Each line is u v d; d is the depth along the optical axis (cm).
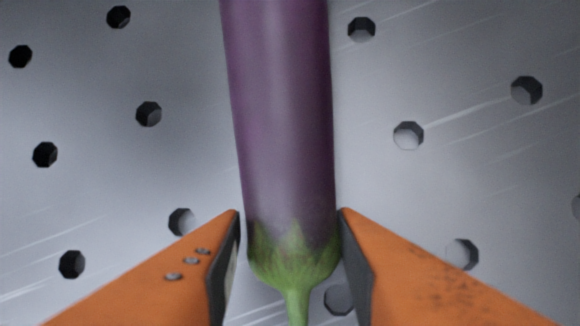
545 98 17.9
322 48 16.2
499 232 17.2
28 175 20.0
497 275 16.9
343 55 19.3
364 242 12.4
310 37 15.8
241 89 15.7
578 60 18.1
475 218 17.4
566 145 17.5
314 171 14.7
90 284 18.7
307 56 15.6
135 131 19.8
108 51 20.7
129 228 19.0
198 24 20.4
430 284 9.2
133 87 20.2
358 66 19.1
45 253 19.2
